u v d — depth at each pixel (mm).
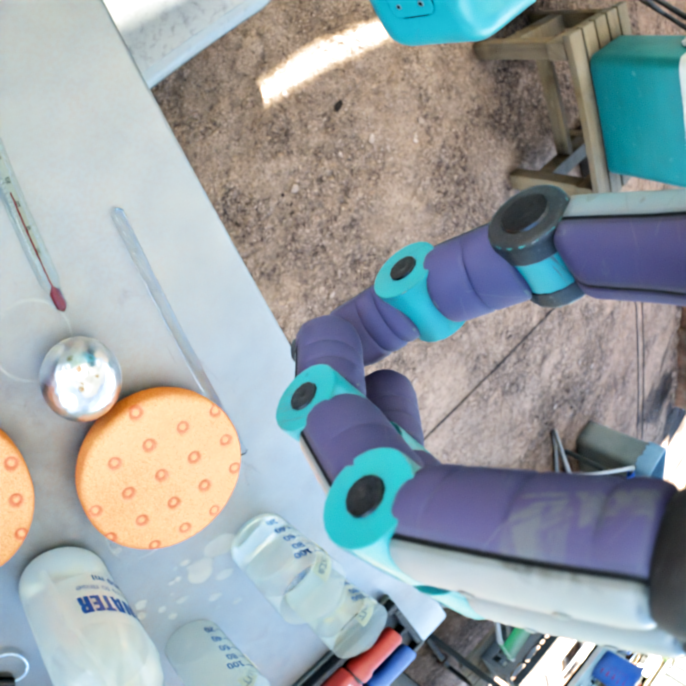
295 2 1095
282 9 1083
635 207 82
